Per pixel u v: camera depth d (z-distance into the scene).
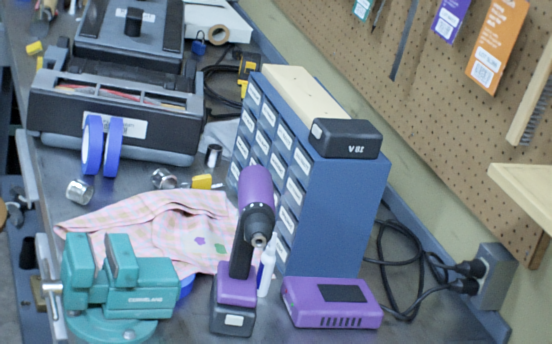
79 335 1.423
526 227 1.571
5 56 2.654
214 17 2.771
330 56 2.318
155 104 1.964
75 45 2.161
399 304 1.700
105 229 1.681
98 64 2.110
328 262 1.706
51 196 1.779
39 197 1.825
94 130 1.820
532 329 1.585
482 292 1.642
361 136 1.594
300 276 1.702
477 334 1.666
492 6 1.621
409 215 1.951
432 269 1.829
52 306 1.374
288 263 1.678
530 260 1.564
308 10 2.452
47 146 1.957
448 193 1.841
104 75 2.068
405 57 1.968
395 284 1.759
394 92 2.007
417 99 1.916
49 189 1.801
